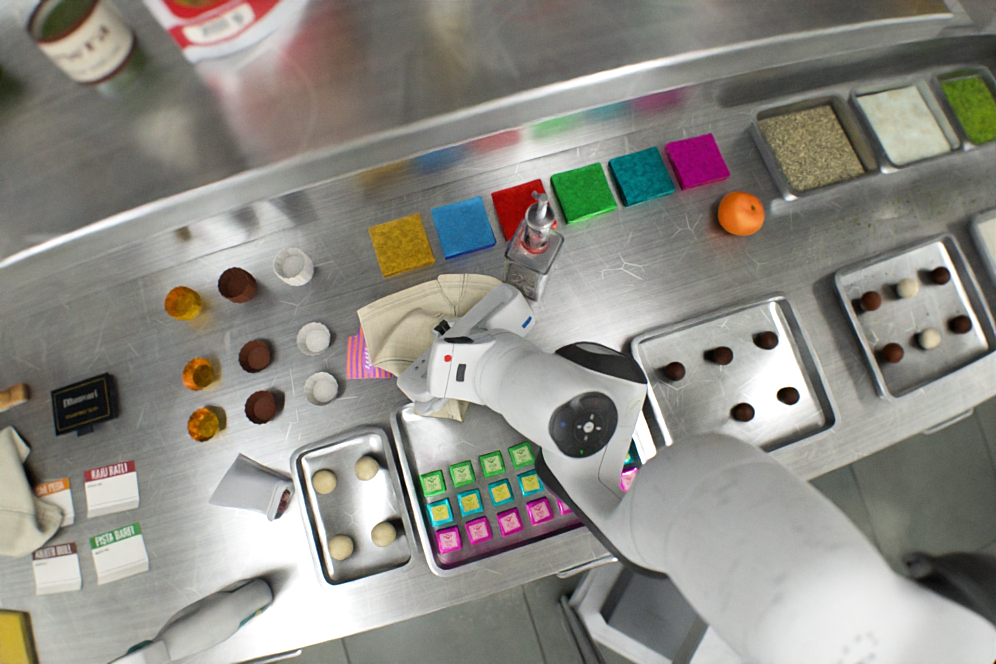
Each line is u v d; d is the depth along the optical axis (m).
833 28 0.288
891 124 0.818
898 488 1.515
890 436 0.718
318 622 0.668
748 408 0.702
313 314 0.765
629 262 0.780
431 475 0.691
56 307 0.770
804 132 0.816
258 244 0.791
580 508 0.509
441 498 0.701
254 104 0.275
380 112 0.273
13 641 0.636
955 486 1.511
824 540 0.251
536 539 0.672
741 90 0.794
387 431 0.726
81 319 0.766
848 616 0.227
